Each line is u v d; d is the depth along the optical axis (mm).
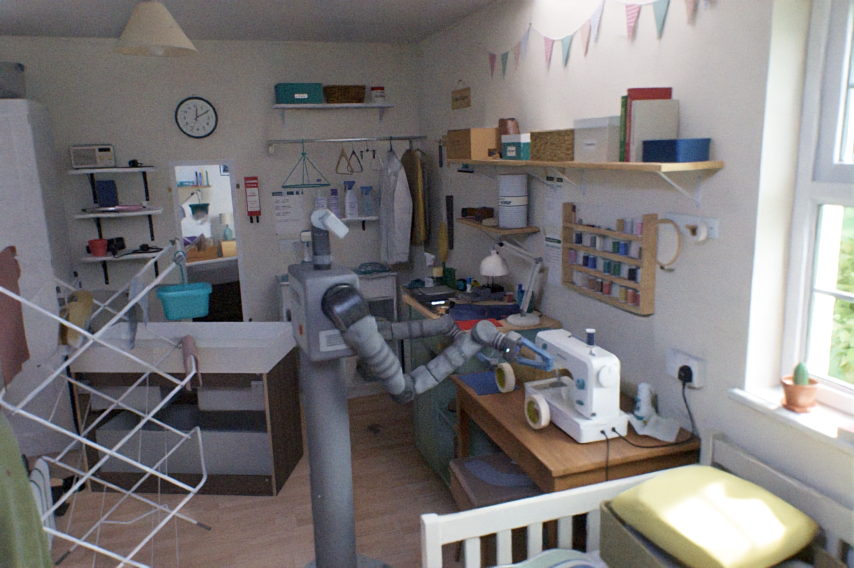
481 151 3231
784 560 1761
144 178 4219
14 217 3578
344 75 4482
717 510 1654
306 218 4582
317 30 3967
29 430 3799
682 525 1614
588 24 2550
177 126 4226
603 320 2655
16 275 2544
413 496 3255
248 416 3703
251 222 4452
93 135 4093
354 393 4559
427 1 3271
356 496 3275
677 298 2212
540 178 3048
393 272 4453
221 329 3631
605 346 2660
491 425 2450
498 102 3405
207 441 3383
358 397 4560
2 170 3521
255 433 3341
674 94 2133
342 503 2319
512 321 2925
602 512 1852
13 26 3605
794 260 1898
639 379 2461
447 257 4399
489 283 3749
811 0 1774
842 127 1758
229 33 3977
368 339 2031
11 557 1672
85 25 3619
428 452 3442
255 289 4566
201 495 3346
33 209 3591
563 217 2772
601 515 1862
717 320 2044
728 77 1911
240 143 4360
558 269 2965
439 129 4307
